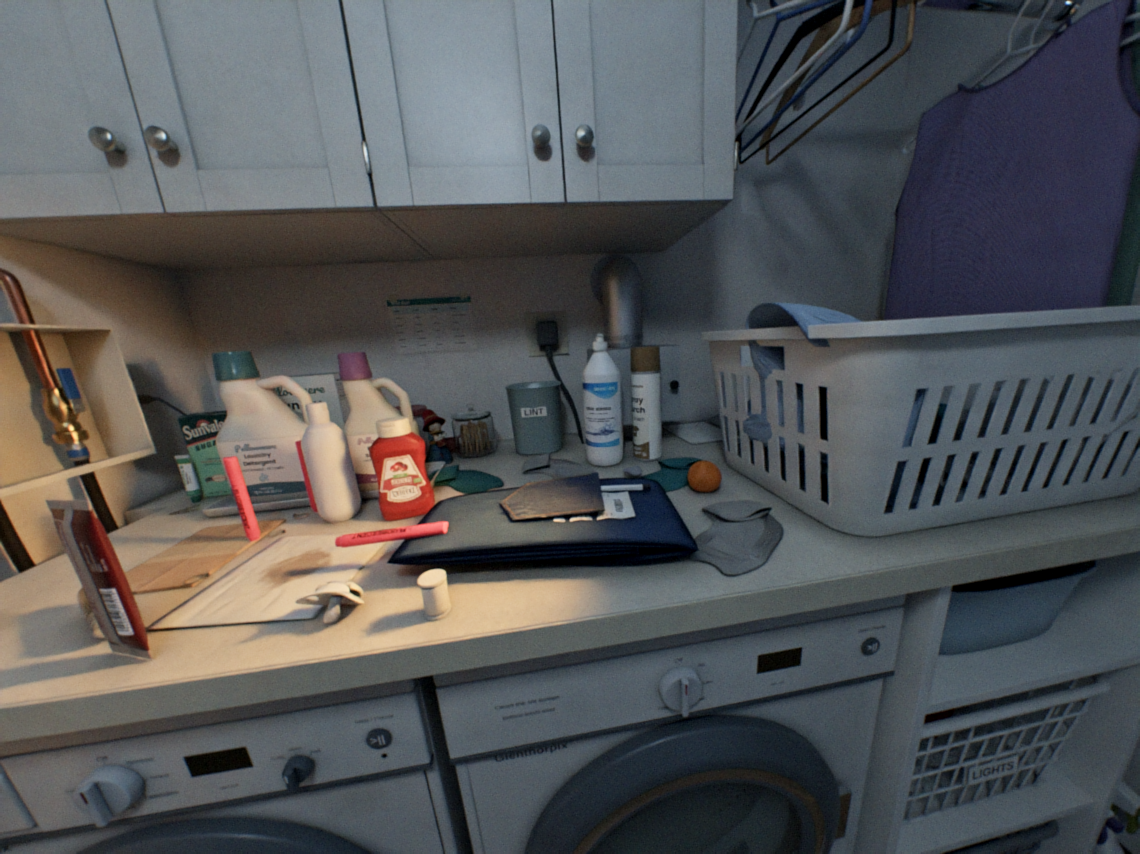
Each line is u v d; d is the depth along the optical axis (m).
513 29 0.560
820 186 1.044
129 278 0.764
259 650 0.345
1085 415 0.451
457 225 0.693
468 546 0.427
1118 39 0.569
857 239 1.094
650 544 0.424
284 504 0.665
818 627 0.460
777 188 1.029
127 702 0.313
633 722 0.452
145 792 0.380
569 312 1.025
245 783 0.395
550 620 0.361
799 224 1.060
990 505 0.476
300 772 0.387
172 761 0.377
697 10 0.588
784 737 0.484
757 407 0.596
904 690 0.503
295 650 0.343
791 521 0.515
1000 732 0.575
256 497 0.681
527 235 0.787
